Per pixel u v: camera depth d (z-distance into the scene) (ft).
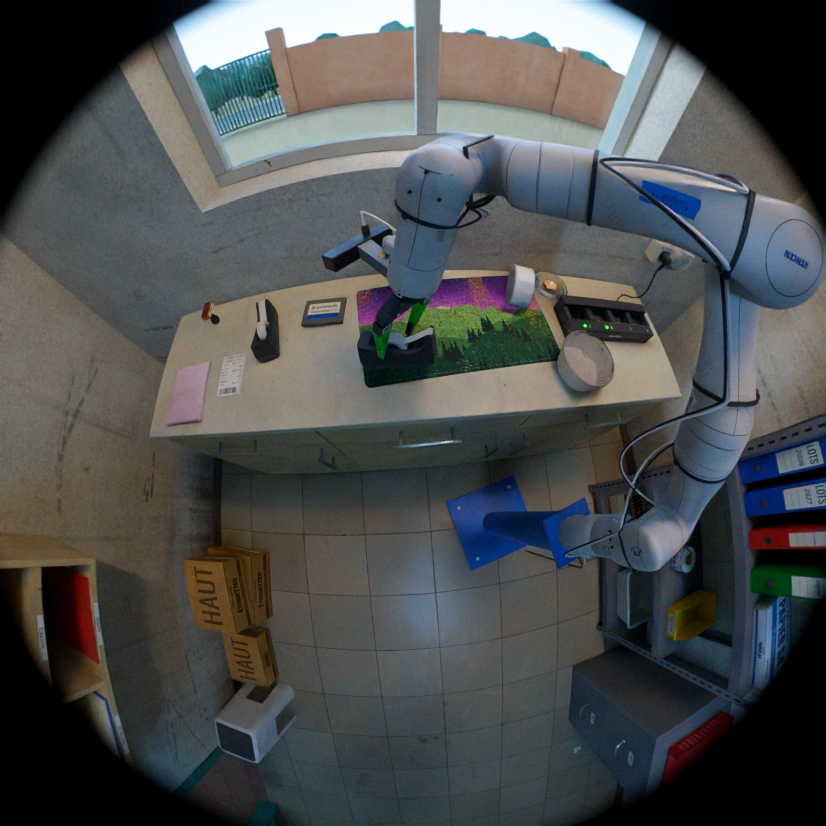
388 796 2.149
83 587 0.939
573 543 1.663
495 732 2.804
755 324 0.445
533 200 0.571
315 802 1.959
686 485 0.772
